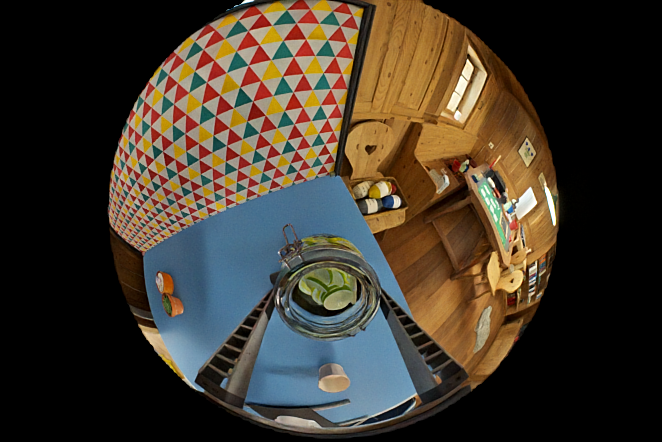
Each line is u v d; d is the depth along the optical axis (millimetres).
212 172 317
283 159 428
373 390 199
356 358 287
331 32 130
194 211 376
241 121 254
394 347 306
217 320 277
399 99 568
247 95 207
